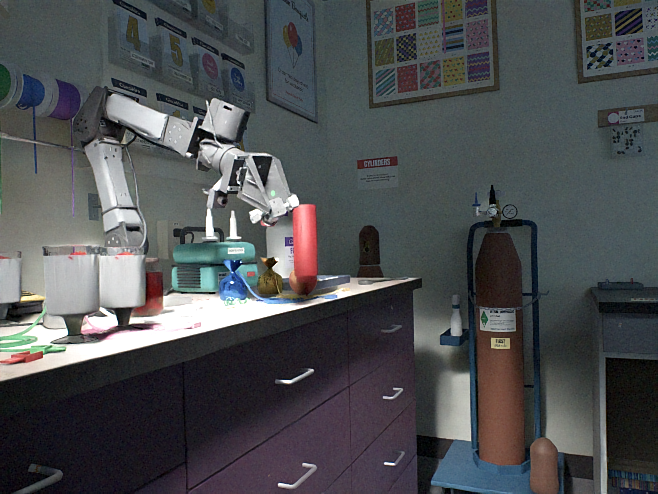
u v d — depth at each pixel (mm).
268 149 2120
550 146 2192
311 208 1157
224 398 801
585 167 2135
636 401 2050
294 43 2331
